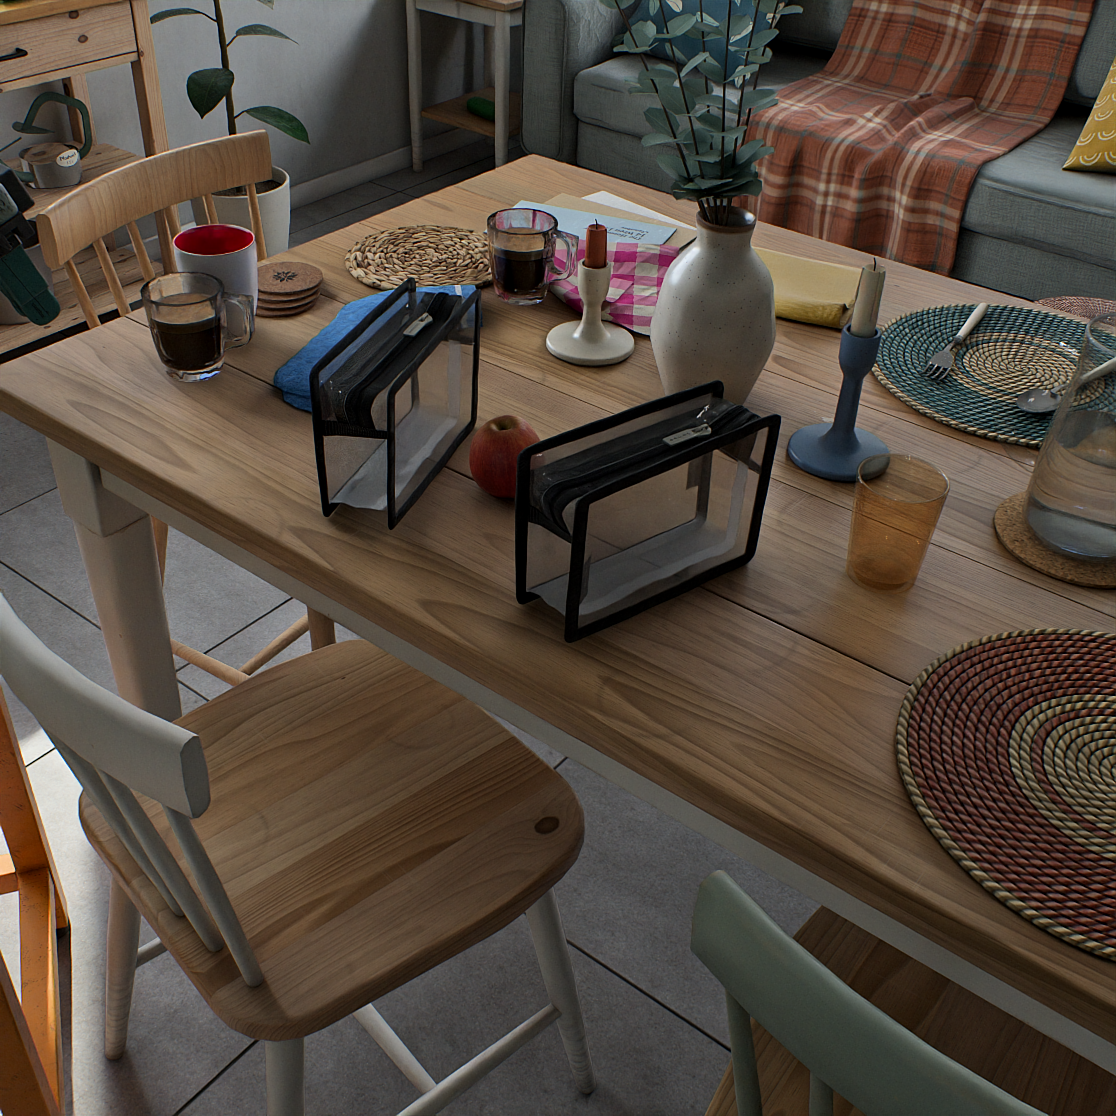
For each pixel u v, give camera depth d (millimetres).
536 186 1741
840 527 1099
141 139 3152
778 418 967
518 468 917
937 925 780
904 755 869
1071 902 772
